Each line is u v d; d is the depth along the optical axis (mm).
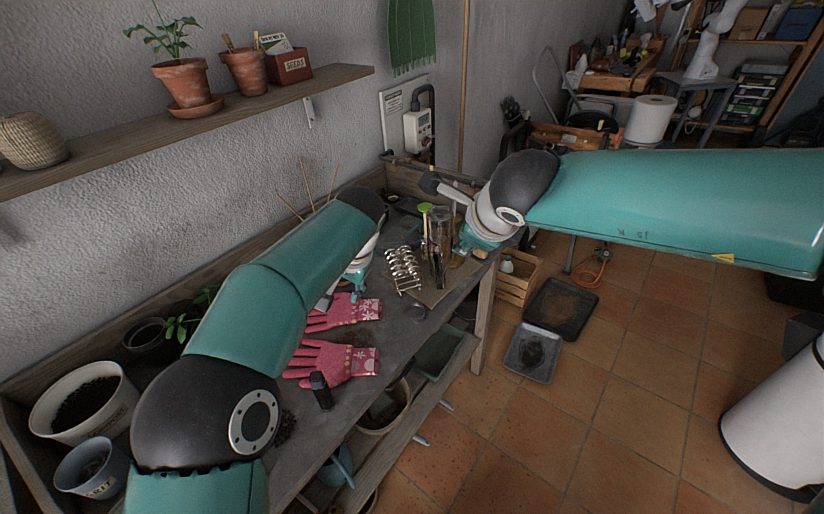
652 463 1342
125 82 683
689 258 2199
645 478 1305
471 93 1735
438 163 1732
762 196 178
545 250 2371
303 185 1119
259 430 224
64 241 700
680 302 1934
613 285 2073
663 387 1569
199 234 912
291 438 685
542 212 284
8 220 627
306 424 704
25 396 713
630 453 1374
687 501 1241
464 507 1280
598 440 1420
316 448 666
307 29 937
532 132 2196
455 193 429
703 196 197
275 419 238
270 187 1026
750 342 1709
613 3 3073
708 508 1221
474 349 1452
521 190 296
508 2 1689
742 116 3169
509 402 1574
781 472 1209
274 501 603
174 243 870
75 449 618
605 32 3200
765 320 1800
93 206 715
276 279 270
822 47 2697
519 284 1894
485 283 1281
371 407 1228
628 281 2088
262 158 973
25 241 655
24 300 685
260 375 239
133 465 206
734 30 2889
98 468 631
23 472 589
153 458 197
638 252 2280
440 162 1744
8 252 631
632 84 2470
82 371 744
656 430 1432
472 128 1869
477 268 1023
